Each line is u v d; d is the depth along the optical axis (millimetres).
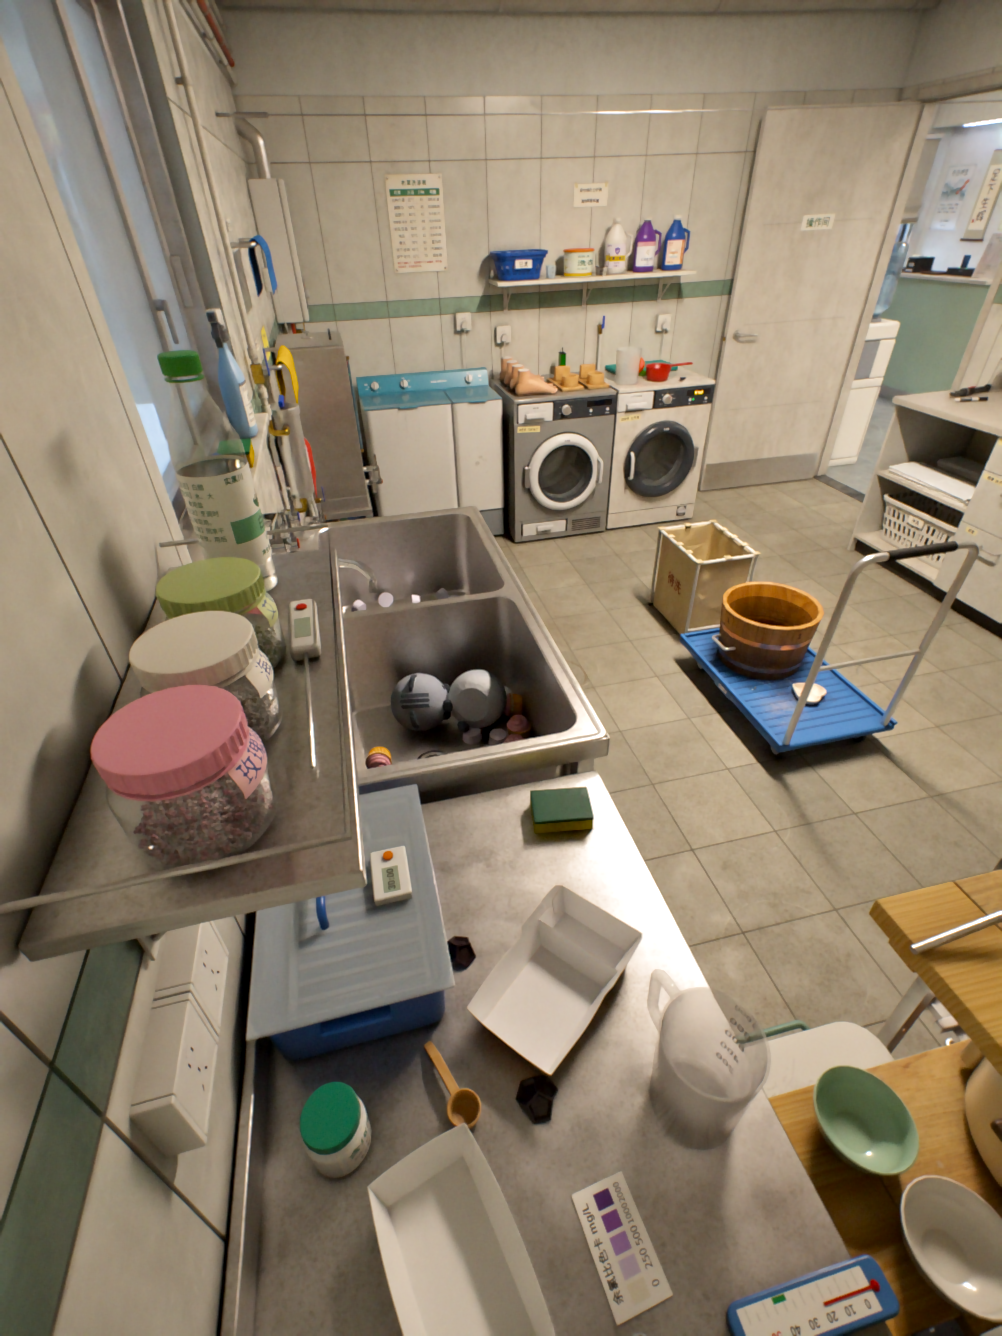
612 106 3337
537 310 3796
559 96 3263
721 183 3653
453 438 3630
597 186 3515
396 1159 704
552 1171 692
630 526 4126
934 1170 758
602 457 3757
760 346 4066
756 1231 649
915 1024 1611
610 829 1062
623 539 3969
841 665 2060
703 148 3537
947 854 2016
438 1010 795
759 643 2457
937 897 563
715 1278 623
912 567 3338
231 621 485
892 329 4380
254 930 884
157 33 1340
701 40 3279
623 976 860
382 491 3682
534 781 1254
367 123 3146
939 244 7831
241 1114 691
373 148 3204
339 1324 605
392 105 3131
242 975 797
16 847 389
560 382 3680
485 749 1156
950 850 2028
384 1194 663
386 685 1685
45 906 388
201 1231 565
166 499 812
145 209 1326
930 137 7413
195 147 1568
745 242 3704
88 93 946
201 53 2041
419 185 3325
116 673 572
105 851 420
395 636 1611
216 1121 638
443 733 1618
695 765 2358
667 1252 638
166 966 562
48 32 853
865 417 4722
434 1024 817
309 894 402
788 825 2122
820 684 2530
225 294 1627
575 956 864
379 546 2070
